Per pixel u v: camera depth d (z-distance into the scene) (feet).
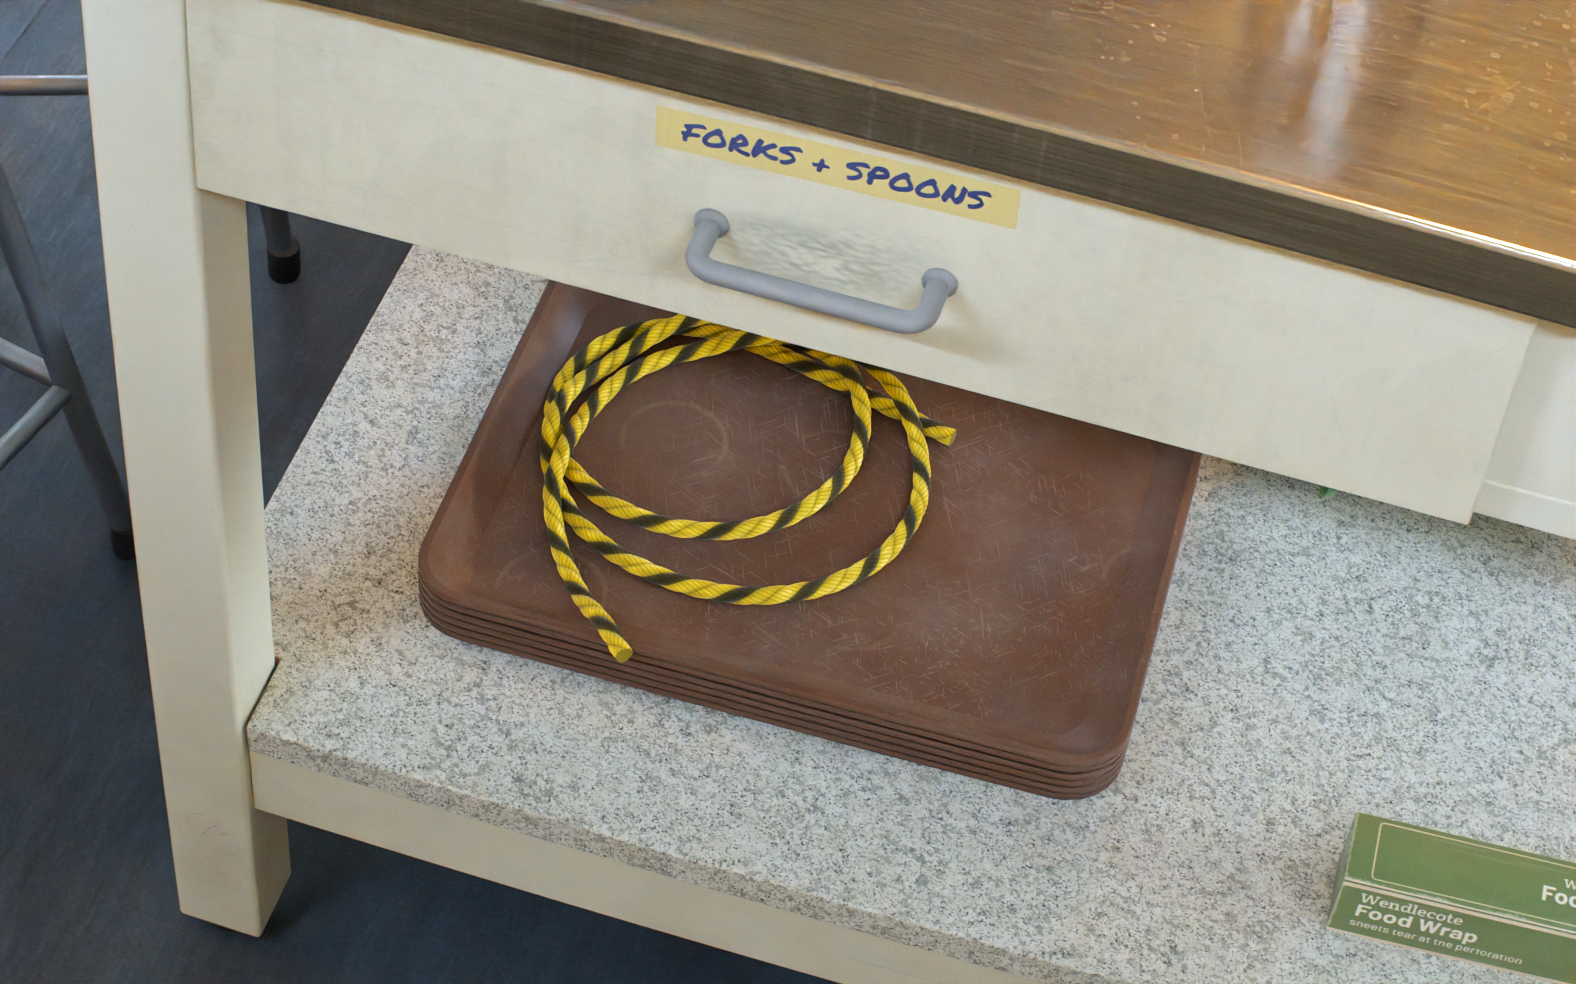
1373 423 4.714
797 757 6.309
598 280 4.974
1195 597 6.684
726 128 4.672
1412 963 6.075
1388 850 6.039
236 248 5.454
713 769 6.271
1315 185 4.318
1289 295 4.586
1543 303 4.316
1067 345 4.785
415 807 6.288
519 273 7.186
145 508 5.818
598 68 4.518
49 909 6.827
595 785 6.219
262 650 6.251
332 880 6.956
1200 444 4.849
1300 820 6.298
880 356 4.915
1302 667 6.574
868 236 4.745
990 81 4.409
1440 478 4.752
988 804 6.266
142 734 7.183
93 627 7.386
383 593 6.509
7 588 7.443
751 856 6.133
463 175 4.896
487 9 4.497
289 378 7.992
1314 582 6.740
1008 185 4.595
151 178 5.186
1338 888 6.055
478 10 4.503
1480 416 4.640
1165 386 4.785
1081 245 4.636
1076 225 4.612
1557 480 4.770
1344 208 4.306
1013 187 4.595
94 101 5.096
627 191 4.821
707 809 6.202
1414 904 5.984
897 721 6.178
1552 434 4.708
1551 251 4.270
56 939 6.775
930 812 6.241
